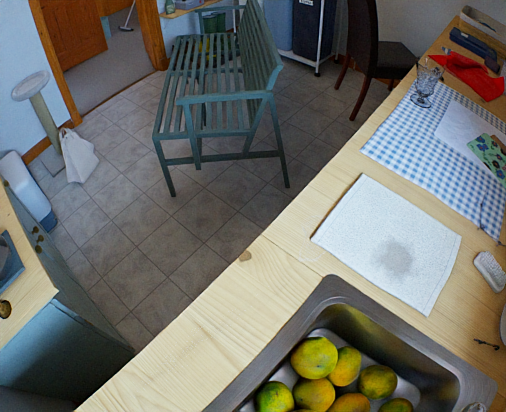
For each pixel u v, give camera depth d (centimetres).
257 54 146.1
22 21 137.7
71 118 215.6
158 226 164.0
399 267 48.6
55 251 138.1
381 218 54.8
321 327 58.4
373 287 47.4
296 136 201.1
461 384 34.3
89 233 162.6
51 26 244.3
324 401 43.9
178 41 204.0
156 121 146.2
